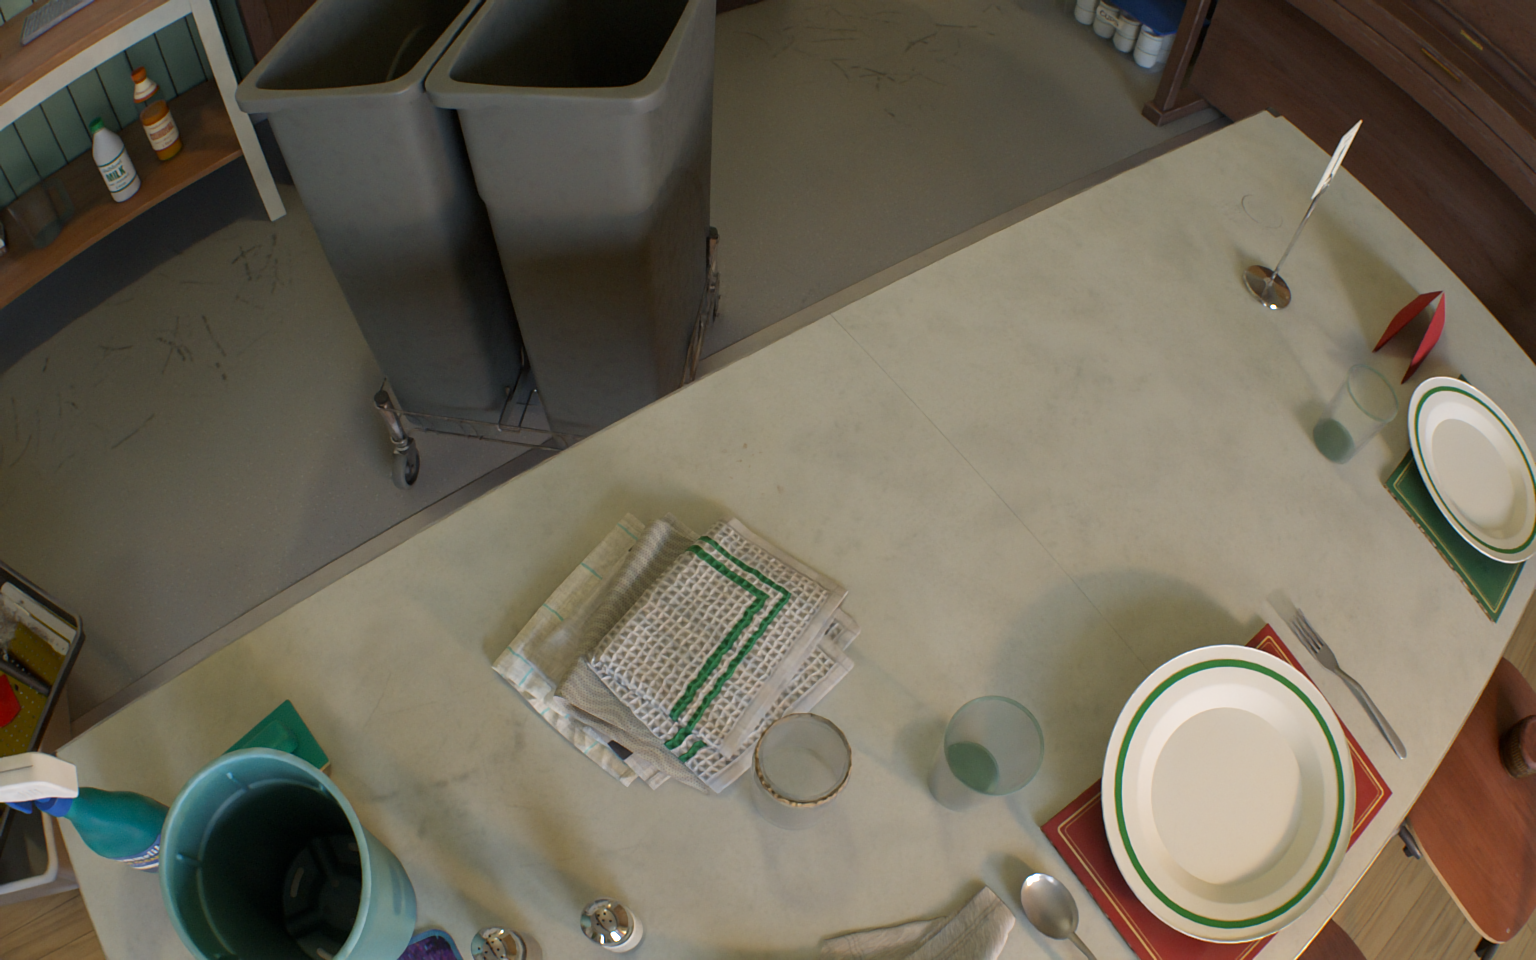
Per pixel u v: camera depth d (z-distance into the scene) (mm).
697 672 698
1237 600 765
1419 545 801
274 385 1765
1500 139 1389
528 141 970
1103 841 648
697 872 639
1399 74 1555
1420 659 732
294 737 646
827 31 2493
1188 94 2385
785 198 2079
